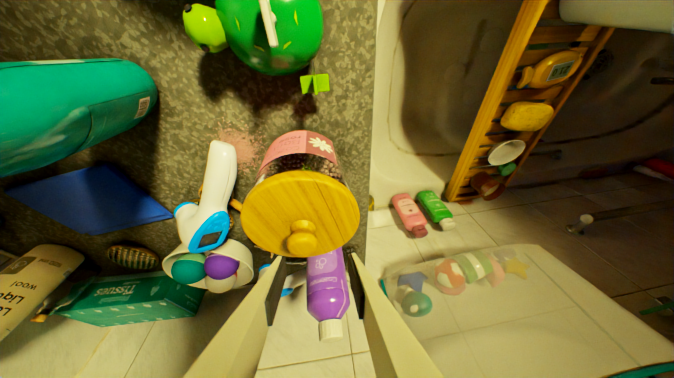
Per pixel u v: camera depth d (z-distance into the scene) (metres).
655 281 0.417
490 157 0.559
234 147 0.230
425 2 0.504
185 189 0.261
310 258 0.285
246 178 0.263
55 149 0.114
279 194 0.137
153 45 0.156
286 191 0.137
